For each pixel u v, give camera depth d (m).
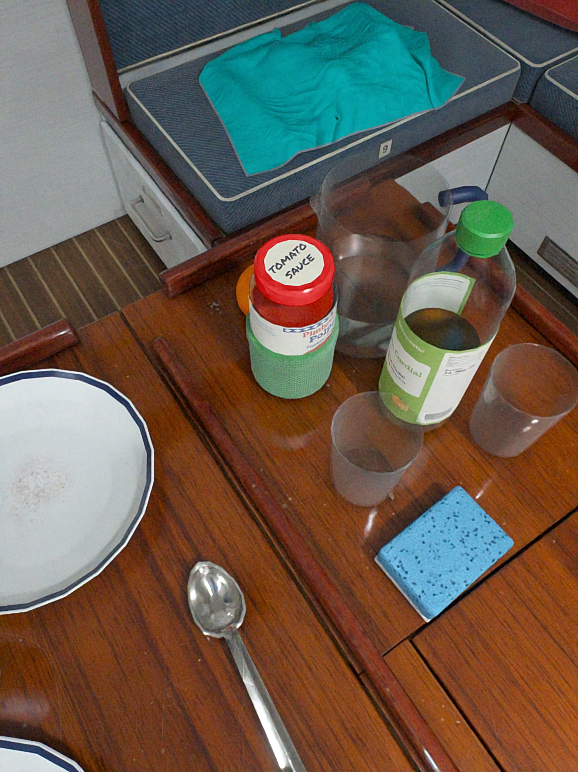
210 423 0.560
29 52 1.278
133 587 0.506
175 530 0.530
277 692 0.468
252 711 0.462
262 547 0.524
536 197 1.491
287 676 0.474
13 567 0.509
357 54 1.217
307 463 0.564
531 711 0.465
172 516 0.537
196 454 0.567
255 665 0.477
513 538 0.531
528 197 1.512
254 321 0.517
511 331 0.644
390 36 1.236
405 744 0.452
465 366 0.474
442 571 0.485
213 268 0.661
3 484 0.546
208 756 0.447
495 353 0.630
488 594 0.507
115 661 0.478
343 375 0.613
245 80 1.257
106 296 1.589
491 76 1.336
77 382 0.571
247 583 0.509
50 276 1.620
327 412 0.592
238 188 1.148
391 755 0.449
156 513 0.538
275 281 0.470
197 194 1.226
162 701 0.464
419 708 0.464
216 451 0.569
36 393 0.577
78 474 0.551
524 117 1.402
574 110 1.322
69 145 1.482
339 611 0.478
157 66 1.401
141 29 1.260
